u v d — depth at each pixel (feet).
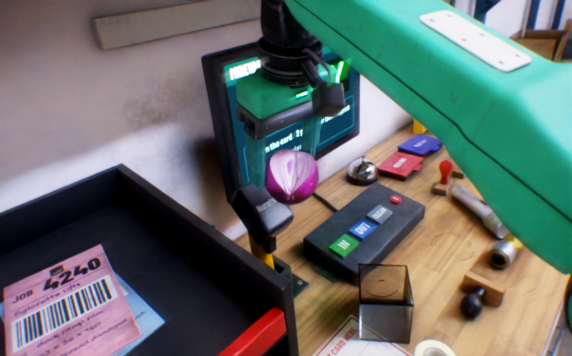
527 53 0.676
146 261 1.271
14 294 1.163
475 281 1.880
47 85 1.514
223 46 2.086
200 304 1.074
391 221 2.367
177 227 1.308
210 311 1.047
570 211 0.523
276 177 1.402
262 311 1.032
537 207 0.561
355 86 2.660
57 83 1.538
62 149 1.622
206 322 1.014
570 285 0.584
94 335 0.990
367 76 0.803
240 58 1.857
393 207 2.487
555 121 0.539
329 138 2.600
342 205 2.782
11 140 1.474
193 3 1.817
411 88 0.711
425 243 2.311
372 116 3.485
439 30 0.681
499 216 0.624
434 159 3.265
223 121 1.894
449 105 0.651
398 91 0.741
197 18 1.853
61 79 1.545
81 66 1.587
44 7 1.435
